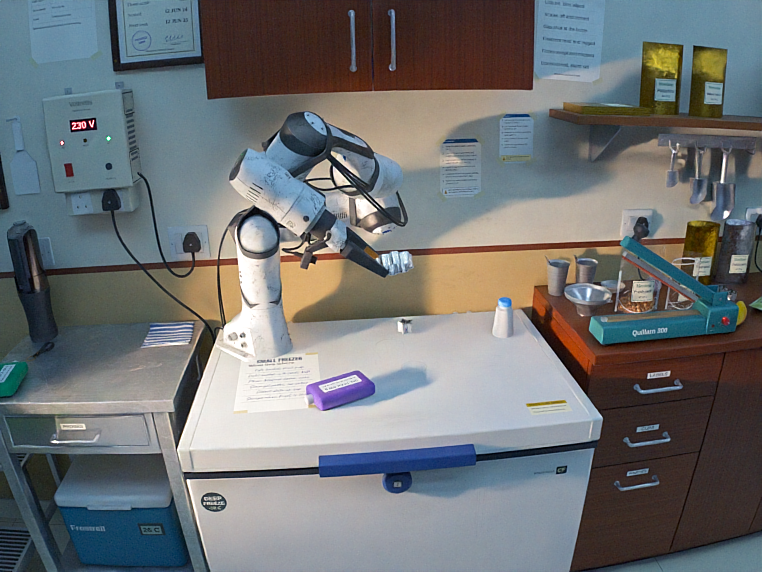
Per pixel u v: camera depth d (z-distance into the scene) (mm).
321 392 1365
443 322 1797
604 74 1684
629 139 1764
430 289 1877
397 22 1331
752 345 1494
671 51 1573
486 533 1389
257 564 1356
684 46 1671
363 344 1670
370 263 1109
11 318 1767
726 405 1584
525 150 1746
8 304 1749
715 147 1796
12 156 1589
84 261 1729
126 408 1375
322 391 1369
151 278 1682
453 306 1906
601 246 1883
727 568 1777
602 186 1811
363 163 1256
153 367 1530
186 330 1730
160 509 1616
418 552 1389
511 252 1859
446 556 1405
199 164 1666
